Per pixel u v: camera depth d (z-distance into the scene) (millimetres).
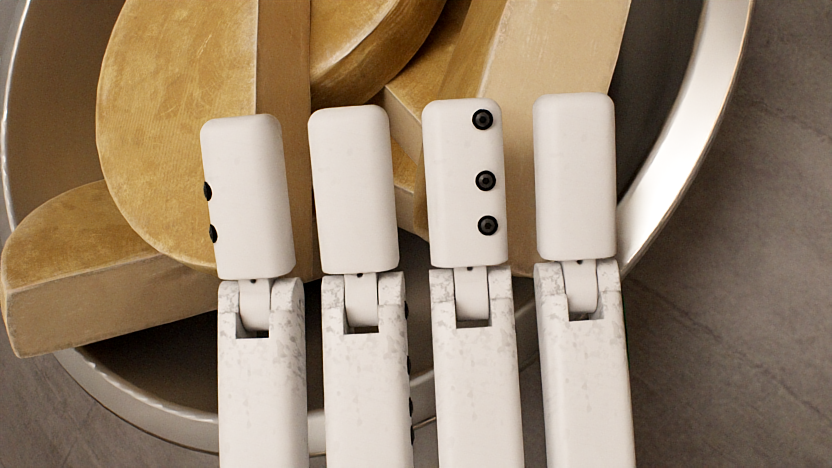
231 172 110
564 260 112
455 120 107
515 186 132
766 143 229
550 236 112
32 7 256
